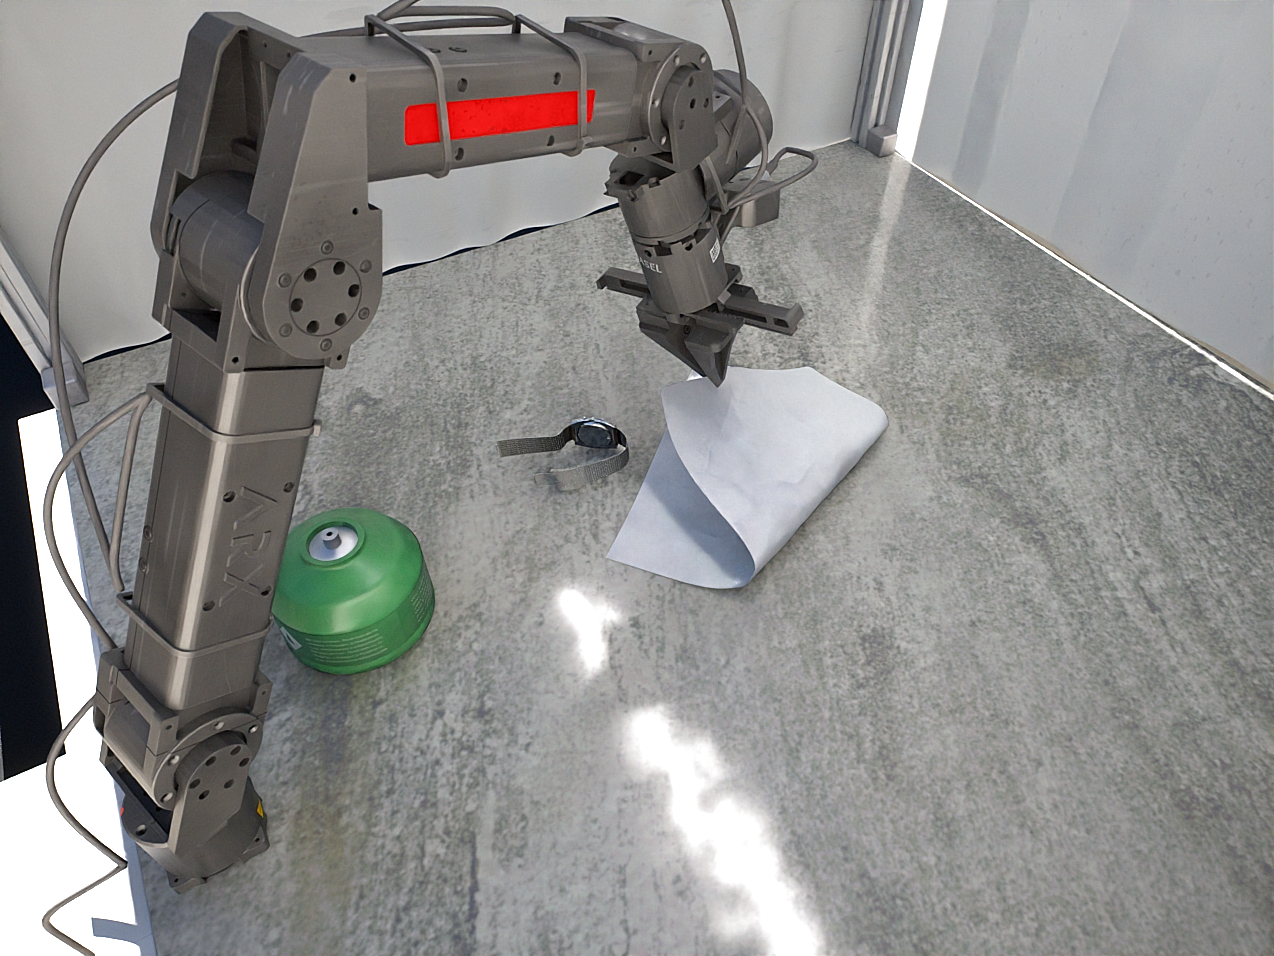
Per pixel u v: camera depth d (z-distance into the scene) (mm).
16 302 759
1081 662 633
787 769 576
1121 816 557
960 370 853
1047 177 979
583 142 462
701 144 534
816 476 704
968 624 654
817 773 574
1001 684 620
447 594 668
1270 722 603
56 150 727
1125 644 644
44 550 696
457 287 937
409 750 582
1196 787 571
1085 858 539
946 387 836
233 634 441
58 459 763
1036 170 986
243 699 474
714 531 711
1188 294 879
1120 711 607
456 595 667
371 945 502
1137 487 751
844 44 1074
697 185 571
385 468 756
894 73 1101
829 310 917
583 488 743
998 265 977
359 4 776
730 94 577
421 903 518
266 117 368
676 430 688
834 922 513
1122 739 593
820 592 673
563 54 437
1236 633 652
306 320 366
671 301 623
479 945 503
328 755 579
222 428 382
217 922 509
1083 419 808
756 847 542
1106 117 893
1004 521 723
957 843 545
